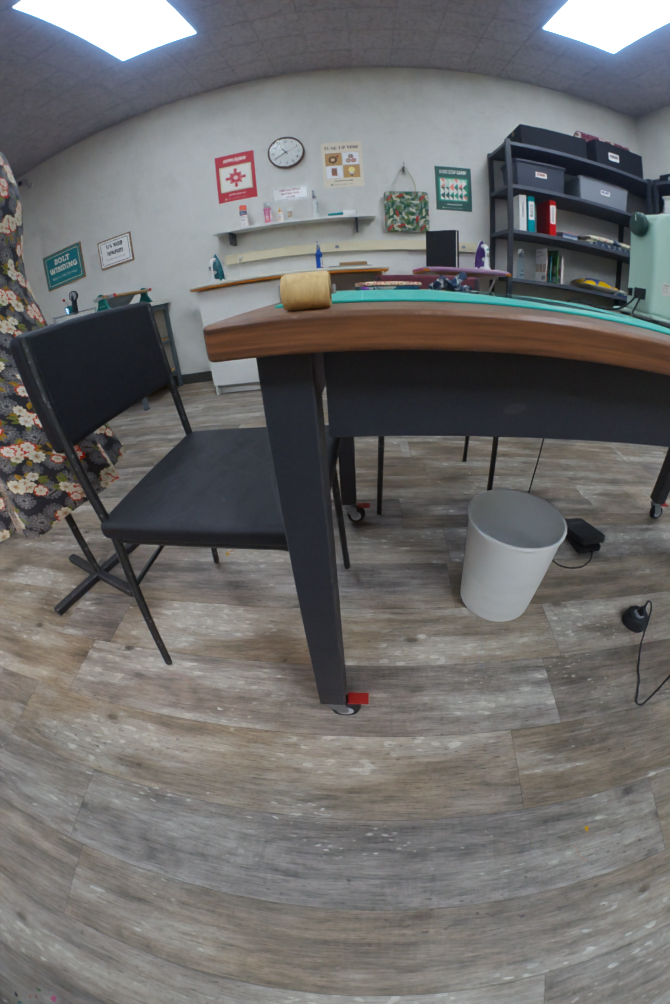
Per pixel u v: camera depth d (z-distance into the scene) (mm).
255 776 619
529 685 728
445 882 418
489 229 2278
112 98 1283
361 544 1194
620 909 267
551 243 2122
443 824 512
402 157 1995
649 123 1097
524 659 787
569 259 2293
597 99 1188
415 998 230
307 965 302
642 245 517
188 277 2701
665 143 1093
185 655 872
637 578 934
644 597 869
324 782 606
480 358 294
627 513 1208
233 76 1454
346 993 252
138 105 1526
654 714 583
